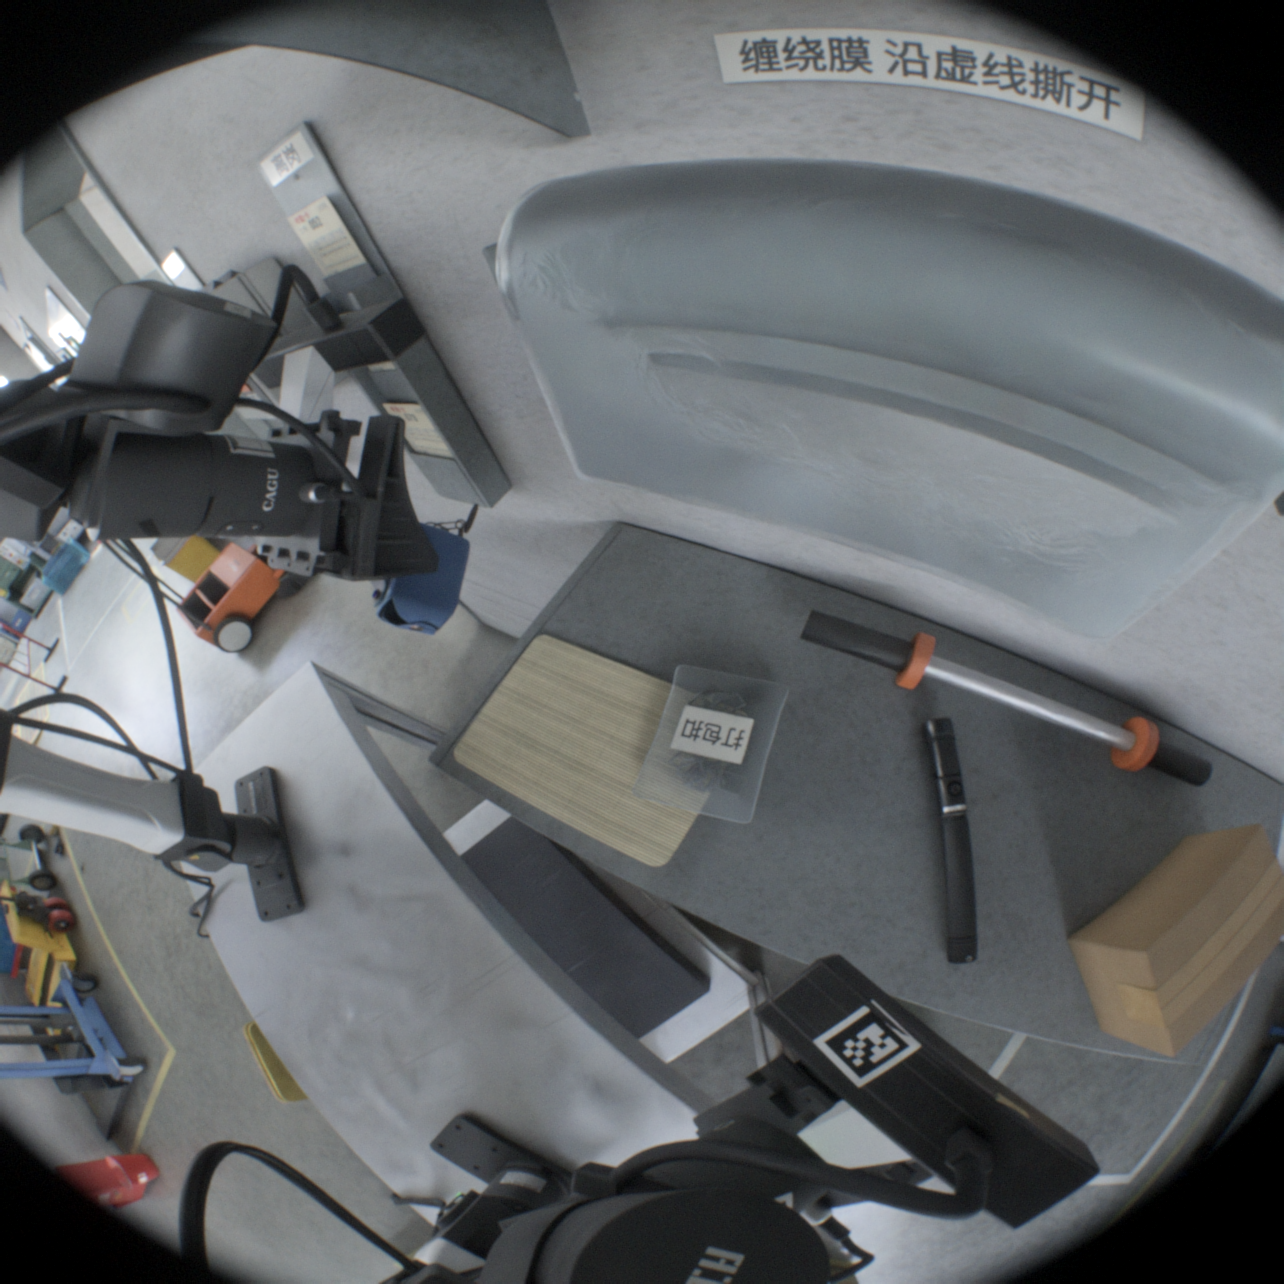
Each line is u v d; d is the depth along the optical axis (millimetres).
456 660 1603
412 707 1544
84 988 1018
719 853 383
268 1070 494
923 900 323
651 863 386
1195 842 236
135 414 104
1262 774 246
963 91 58
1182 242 60
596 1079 272
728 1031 898
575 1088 269
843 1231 56
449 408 482
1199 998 121
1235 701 237
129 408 96
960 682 376
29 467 76
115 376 93
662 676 477
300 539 215
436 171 206
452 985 332
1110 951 203
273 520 193
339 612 1851
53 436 87
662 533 576
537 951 373
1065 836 311
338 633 1791
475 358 417
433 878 386
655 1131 237
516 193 216
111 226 999
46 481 84
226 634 1763
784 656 462
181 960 1169
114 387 96
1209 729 285
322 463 200
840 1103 95
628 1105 255
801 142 127
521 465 581
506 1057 291
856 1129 73
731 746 393
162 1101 773
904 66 59
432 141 177
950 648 428
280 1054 298
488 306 340
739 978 860
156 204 243
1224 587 187
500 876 985
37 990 1006
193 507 151
